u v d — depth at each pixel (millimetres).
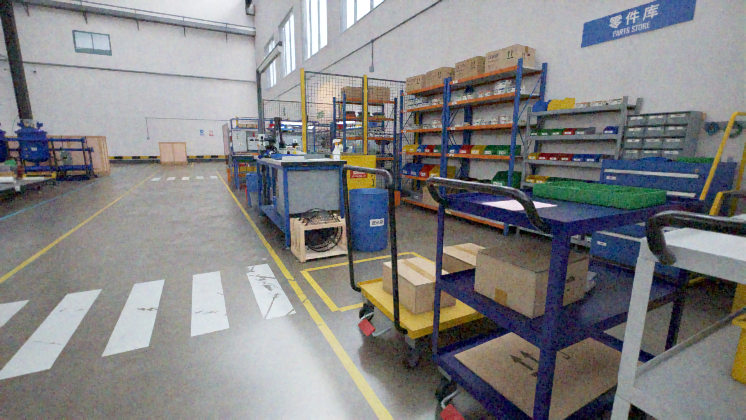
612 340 1499
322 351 1736
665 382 767
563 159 3460
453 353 1402
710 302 2303
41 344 1784
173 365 1621
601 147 3382
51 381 1508
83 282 2582
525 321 1029
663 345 1804
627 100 2916
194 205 5828
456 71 4552
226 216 4957
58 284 2543
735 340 934
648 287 684
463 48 4971
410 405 1380
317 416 1321
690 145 2659
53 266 2913
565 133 3418
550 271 877
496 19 4400
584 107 3226
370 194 3245
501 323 1042
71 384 1490
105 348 1752
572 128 3499
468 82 4581
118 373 1563
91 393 1437
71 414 1325
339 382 1511
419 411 1349
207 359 1667
